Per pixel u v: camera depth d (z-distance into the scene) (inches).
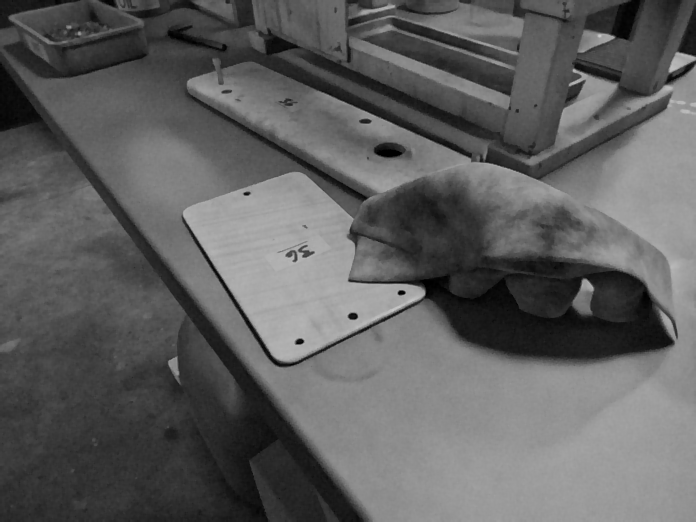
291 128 18.02
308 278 12.71
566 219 10.34
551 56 13.78
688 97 20.39
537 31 13.80
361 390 10.38
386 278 12.50
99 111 21.05
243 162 17.52
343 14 19.96
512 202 10.64
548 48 13.75
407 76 18.80
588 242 10.12
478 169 11.27
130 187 16.52
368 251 13.21
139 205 15.72
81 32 25.71
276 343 11.16
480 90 17.08
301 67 24.14
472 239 11.15
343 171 15.85
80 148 18.68
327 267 13.01
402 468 9.11
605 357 10.83
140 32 25.10
